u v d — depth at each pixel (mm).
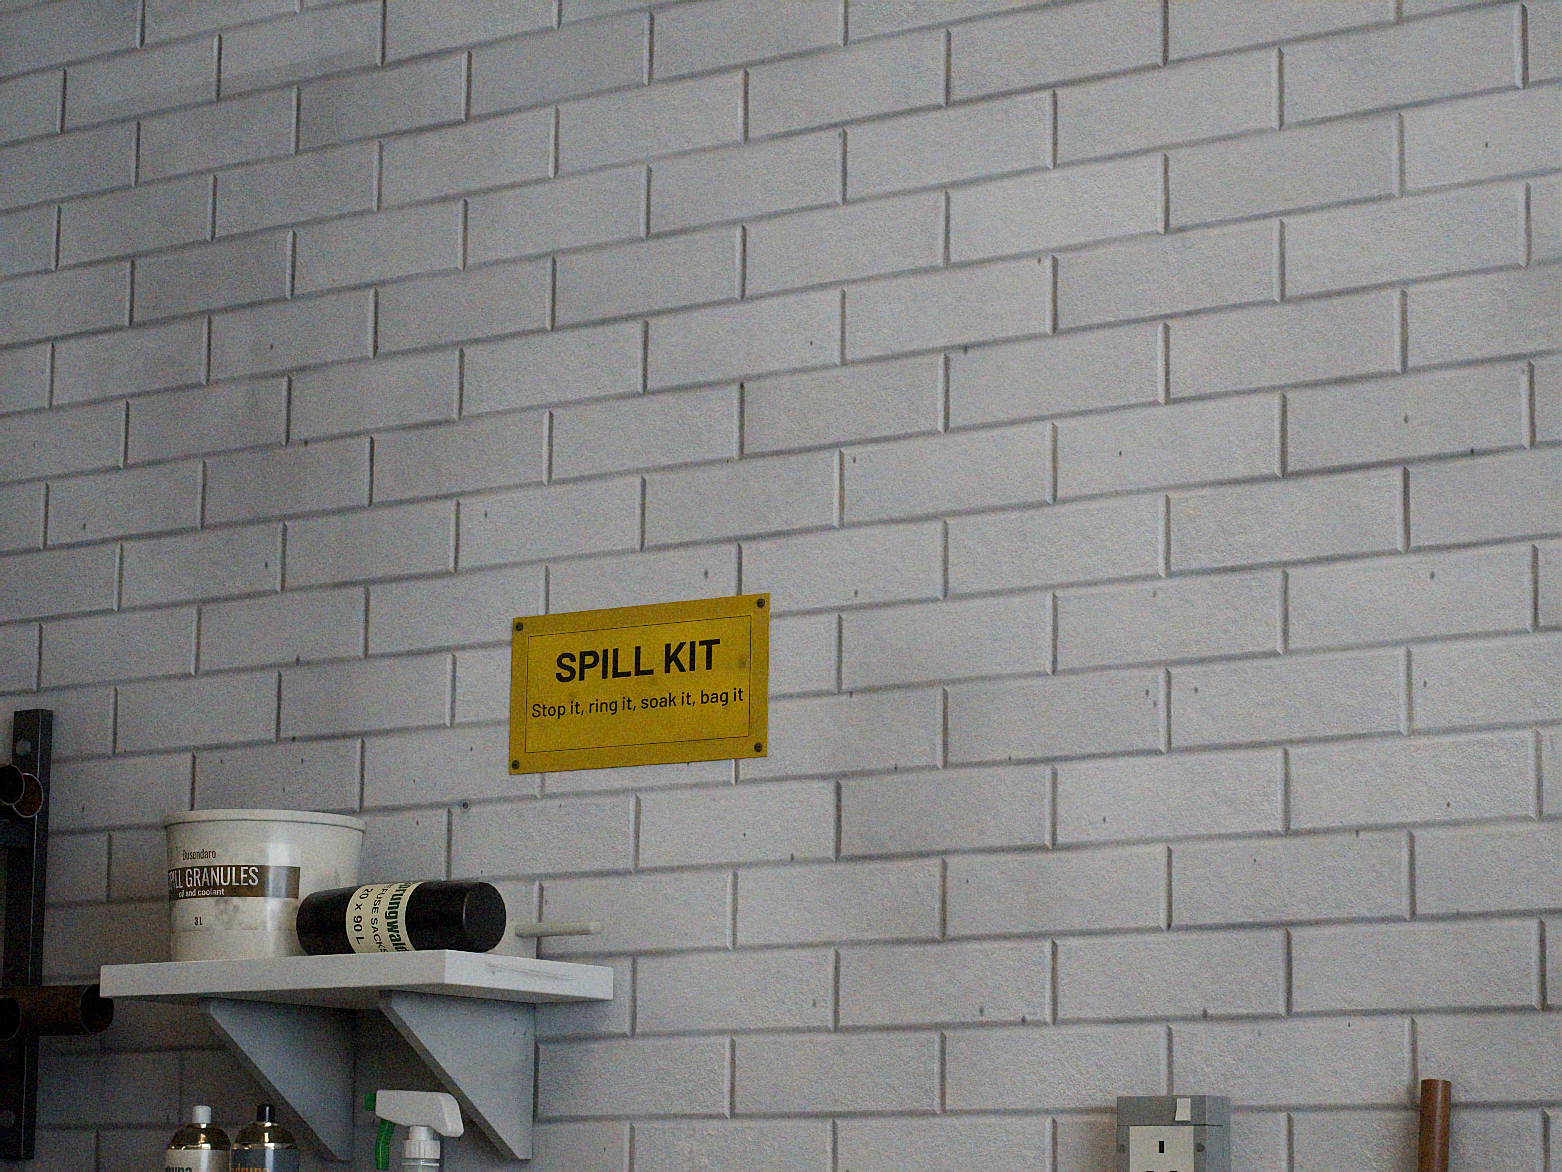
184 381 4149
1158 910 3393
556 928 3679
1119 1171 3333
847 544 3634
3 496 4281
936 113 3645
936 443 3593
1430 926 3245
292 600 4018
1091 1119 3401
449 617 3895
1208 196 3465
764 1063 3605
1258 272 3425
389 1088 3854
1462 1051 3213
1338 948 3290
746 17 3788
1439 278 3324
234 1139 3959
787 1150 3577
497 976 3579
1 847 4145
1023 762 3492
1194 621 3413
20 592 4245
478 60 3977
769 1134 3590
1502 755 3230
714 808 3678
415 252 3989
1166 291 3476
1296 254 3406
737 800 3664
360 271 4028
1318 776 3323
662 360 3788
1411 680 3286
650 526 3768
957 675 3544
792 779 3632
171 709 4093
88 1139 4074
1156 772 3413
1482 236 3307
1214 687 3392
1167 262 3480
